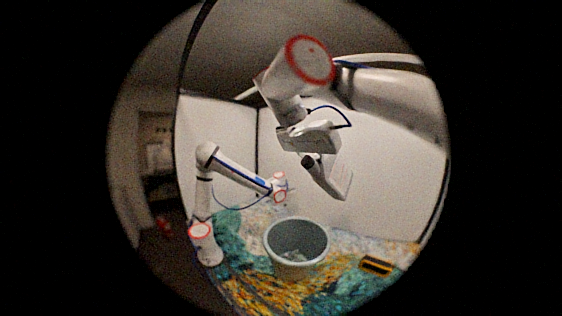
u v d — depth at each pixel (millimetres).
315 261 244
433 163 230
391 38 256
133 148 752
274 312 144
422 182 288
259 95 2076
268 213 936
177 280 357
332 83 129
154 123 2020
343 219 652
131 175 719
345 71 128
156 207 1393
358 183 593
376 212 497
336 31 470
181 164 625
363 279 217
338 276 290
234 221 774
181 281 374
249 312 133
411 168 352
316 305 161
